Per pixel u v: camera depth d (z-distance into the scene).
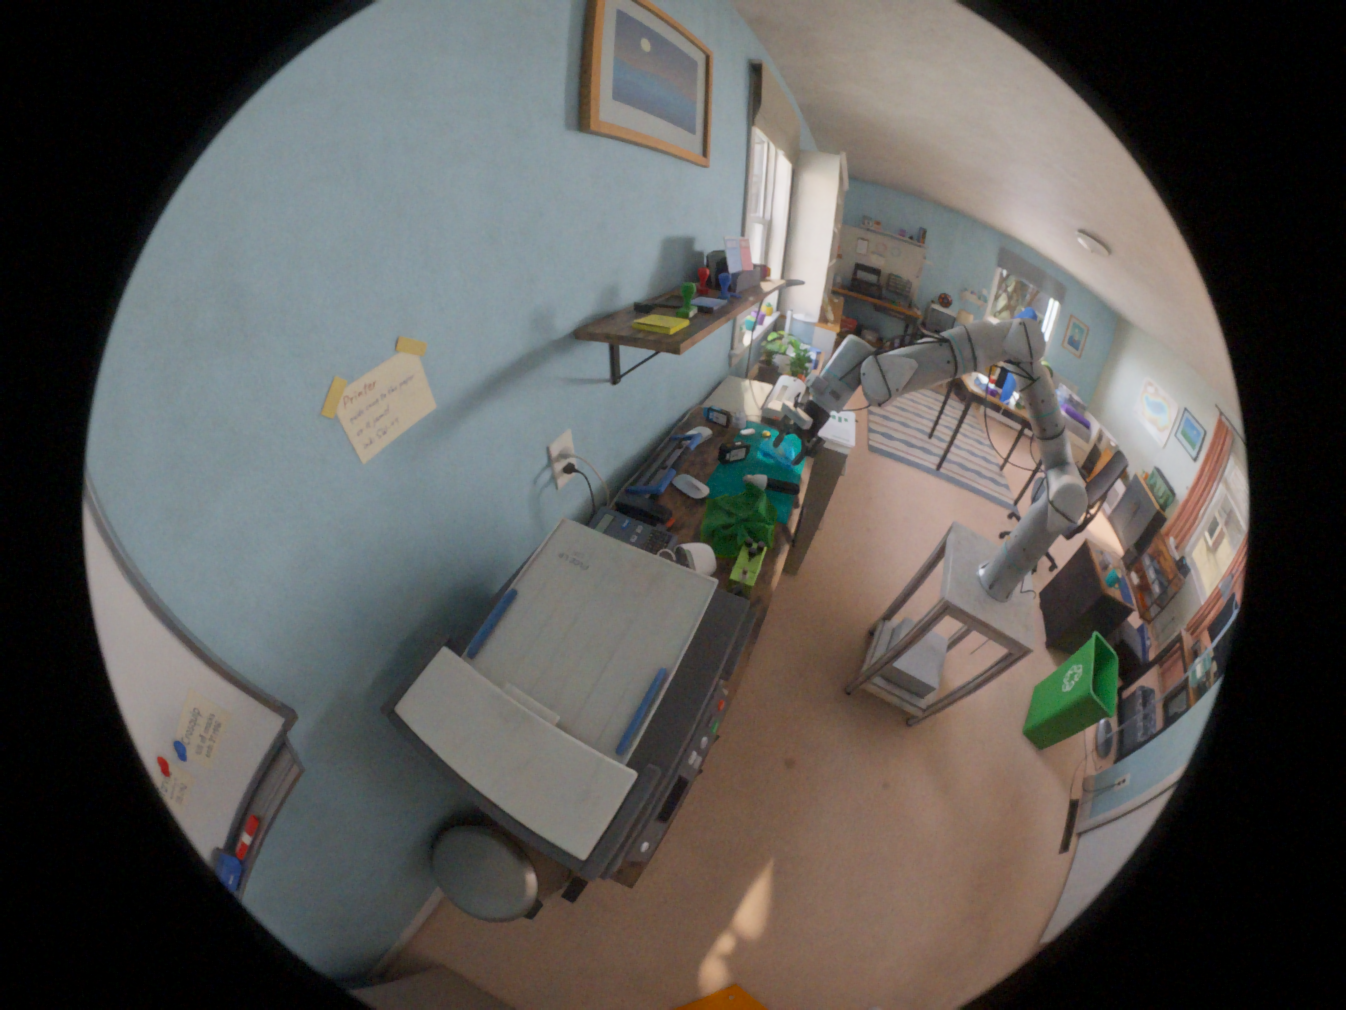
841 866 0.723
